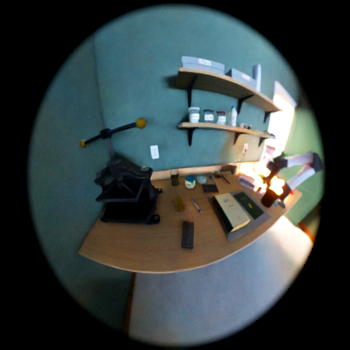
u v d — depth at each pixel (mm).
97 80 306
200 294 434
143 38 222
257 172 695
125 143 616
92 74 246
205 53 312
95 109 374
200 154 745
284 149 760
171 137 647
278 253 426
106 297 197
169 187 674
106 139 285
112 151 322
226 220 324
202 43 267
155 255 260
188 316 279
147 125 576
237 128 450
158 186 697
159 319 259
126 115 509
